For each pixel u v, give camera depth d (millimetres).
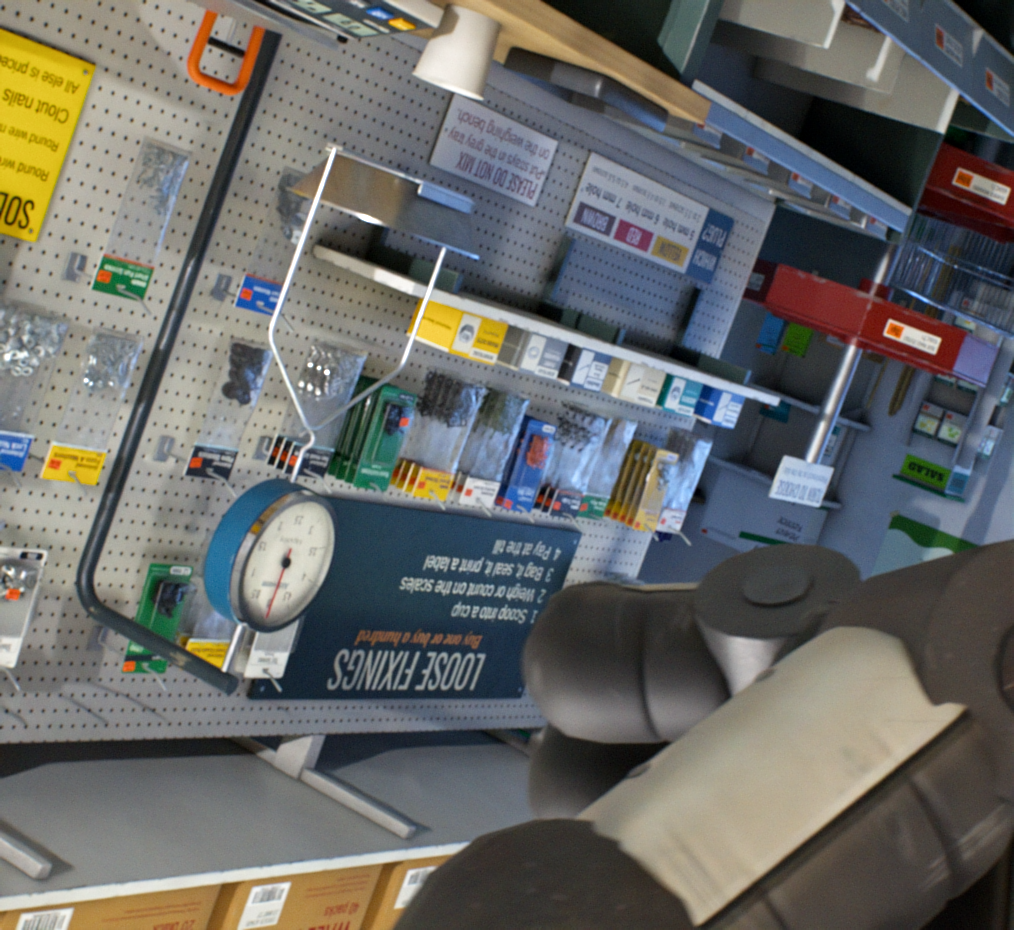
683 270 4091
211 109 2832
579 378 3605
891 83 3549
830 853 168
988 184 4381
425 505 3634
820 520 7888
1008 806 176
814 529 7871
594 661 245
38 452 2794
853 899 168
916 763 172
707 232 4116
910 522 7841
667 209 3952
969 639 176
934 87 3817
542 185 3576
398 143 3202
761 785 170
